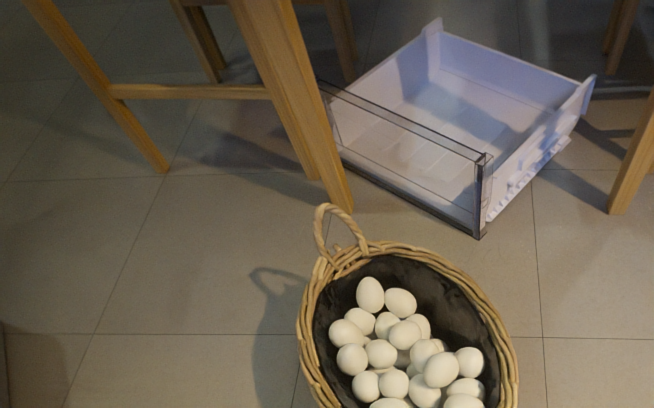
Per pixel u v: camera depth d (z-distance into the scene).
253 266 0.755
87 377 0.673
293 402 0.641
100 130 0.948
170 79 1.023
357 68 1.006
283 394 0.647
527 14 1.086
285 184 0.842
